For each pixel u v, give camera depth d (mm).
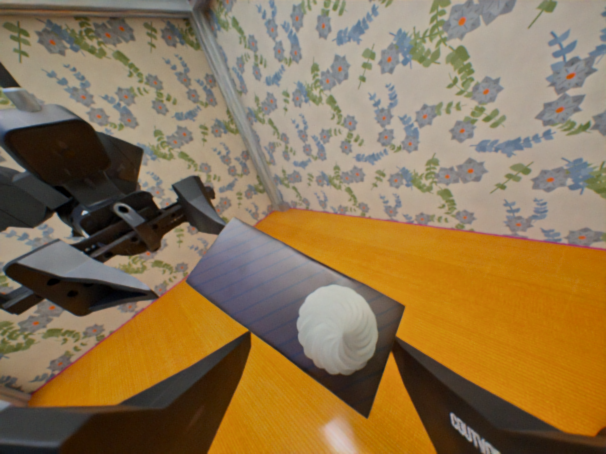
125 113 507
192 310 535
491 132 340
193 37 588
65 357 496
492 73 301
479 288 350
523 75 284
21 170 407
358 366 77
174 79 571
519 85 292
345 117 487
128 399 59
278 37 476
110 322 551
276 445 264
